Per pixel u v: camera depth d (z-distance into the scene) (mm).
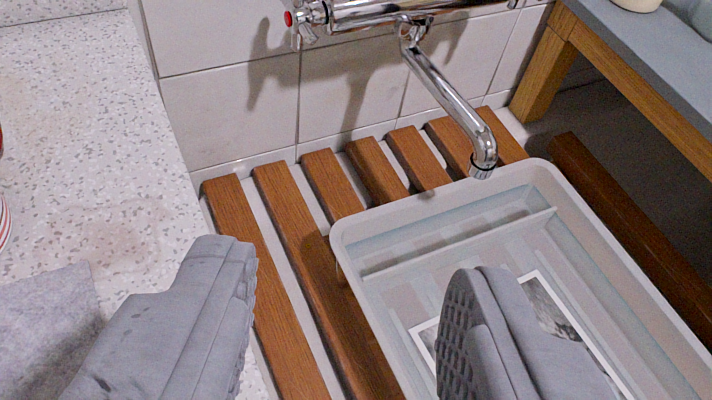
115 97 386
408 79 706
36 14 417
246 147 669
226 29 523
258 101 617
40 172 340
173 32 500
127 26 433
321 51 599
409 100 741
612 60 651
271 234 660
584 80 913
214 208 648
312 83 632
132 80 398
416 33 523
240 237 629
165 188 345
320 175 699
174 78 541
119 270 307
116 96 386
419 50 543
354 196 686
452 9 516
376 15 479
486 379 73
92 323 284
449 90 505
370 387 545
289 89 624
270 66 584
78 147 355
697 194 1373
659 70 593
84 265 303
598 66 672
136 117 377
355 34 602
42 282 294
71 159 349
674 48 623
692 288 656
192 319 72
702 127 561
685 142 594
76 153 352
